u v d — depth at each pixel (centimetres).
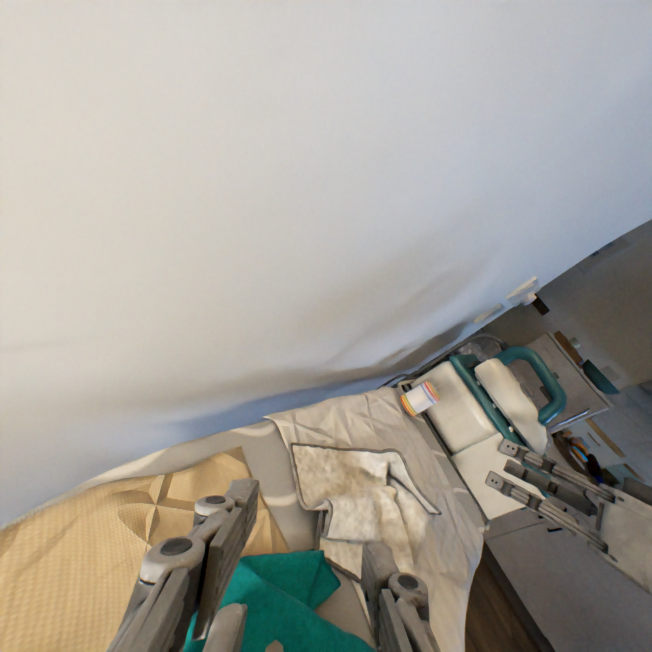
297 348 45.5
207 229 21.0
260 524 34.2
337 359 59.3
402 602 11.9
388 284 42.0
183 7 12.5
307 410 50.5
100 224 17.2
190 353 32.9
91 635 23.6
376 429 61.3
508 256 56.1
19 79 12.7
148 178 16.4
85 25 12.2
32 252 17.0
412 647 10.8
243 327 33.6
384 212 28.6
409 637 10.9
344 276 34.7
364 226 28.9
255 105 16.0
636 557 40.1
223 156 17.4
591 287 252.4
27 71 12.6
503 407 76.5
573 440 219.4
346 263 32.7
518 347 78.9
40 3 11.9
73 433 35.2
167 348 30.2
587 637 205.0
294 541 35.8
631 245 241.1
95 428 36.6
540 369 75.7
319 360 54.7
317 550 35.5
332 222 26.4
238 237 22.9
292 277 30.2
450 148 25.6
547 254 67.9
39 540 23.8
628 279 242.0
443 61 18.9
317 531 38.5
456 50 18.8
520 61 21.9
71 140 13.9
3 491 39.4
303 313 37.4
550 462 46.1
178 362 33.3
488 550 231.9
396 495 49.6
